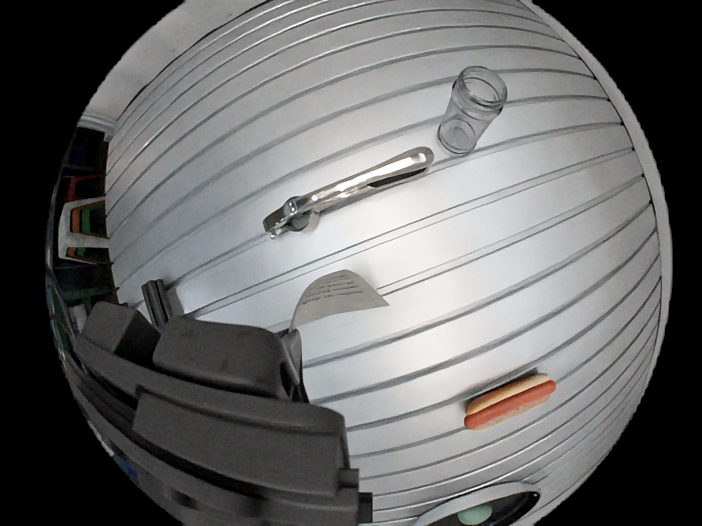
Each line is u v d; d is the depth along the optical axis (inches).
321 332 12.25
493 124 10.72
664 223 6.92
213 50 12.52
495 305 11.17
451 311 11.46
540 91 10.09
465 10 10.40
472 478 11.60
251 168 12.35
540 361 11.03
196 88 12.74
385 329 11.87
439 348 11.59
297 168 12.04
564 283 10.61
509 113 10.54
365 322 11.97
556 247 10.61
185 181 12.96
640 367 9.21
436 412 11.73
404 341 11.78
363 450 12.33
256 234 12.45
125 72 9.19
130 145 14.13
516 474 11.17
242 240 12.57
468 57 10.58
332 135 11.76
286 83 11.93
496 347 11.24
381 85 11.33
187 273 13.22
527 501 10.34
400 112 11.30
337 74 11.57
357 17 11.18
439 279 11.47
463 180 11.11
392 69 11.20
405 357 11.81
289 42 11.80
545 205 10.59
